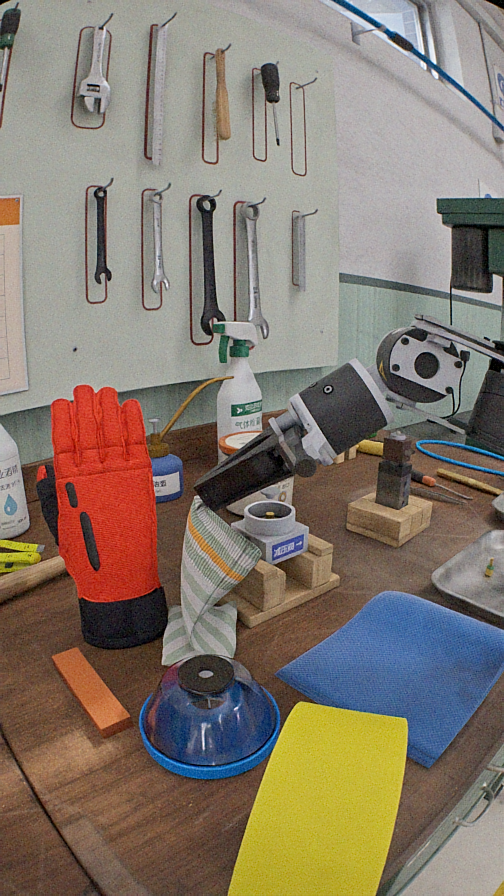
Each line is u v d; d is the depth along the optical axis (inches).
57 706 13.71
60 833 9.58
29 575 19.29
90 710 13.08
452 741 12.24
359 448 38.20
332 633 17.40
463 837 37.81
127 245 27.15
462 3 40.18
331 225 37.57
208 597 15.45
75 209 24.06
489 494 30.15
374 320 47.20
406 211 45.79
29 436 28.56
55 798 10.51
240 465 14.72
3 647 16.16
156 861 9.09
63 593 19.74
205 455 37.37
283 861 5.26
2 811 9.82
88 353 28.08
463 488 31.14
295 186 33.75
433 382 13.02
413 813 10.14
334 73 33.14
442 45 45.00
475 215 39.11
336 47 31.93
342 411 13.42
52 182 22.41
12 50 16.42
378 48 35.05
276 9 26.40
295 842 5.39
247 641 17.06
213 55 24.49
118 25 19.36
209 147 27.85
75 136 21.92
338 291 40.56
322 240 37.47
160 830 9.94
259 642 17.00
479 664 14.66
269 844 5.42
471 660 14.88
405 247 47.35
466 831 38.42
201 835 9.86
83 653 16.20
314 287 38.55
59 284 25.30
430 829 10.28
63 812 10.13
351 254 42.22
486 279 42.66
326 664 15.36
